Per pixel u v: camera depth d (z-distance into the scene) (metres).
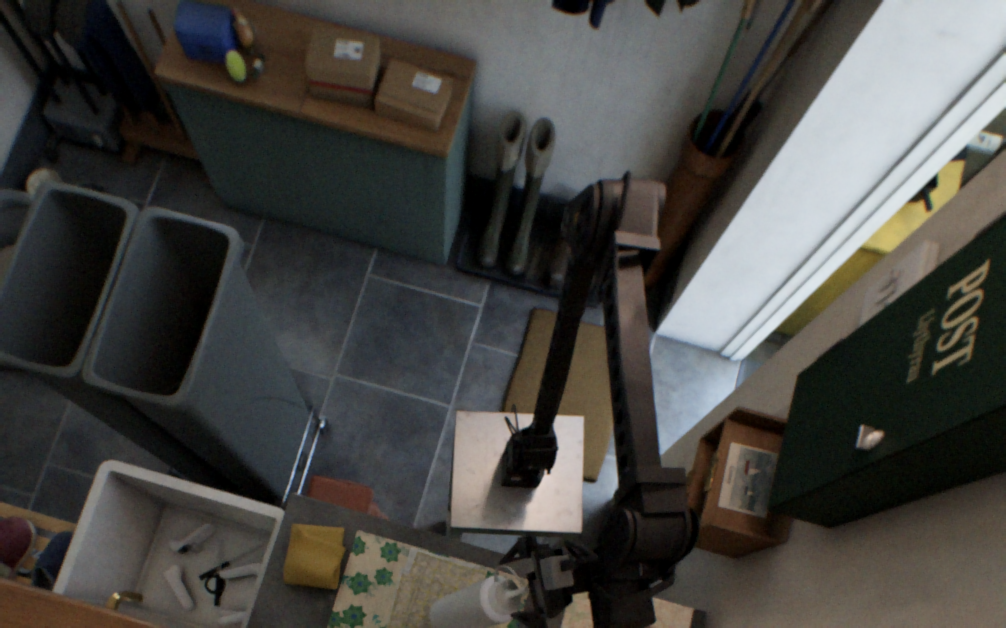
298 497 0.904
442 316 1.883
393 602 0.878
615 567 0.417
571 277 0.553
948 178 1.477
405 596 0.874
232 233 0.961
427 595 0.866
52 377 0.947
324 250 1.910
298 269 1.901
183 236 1.005
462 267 1.869
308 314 1.883
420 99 1.416
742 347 1.795
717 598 0.895
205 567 1.165
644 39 1.330
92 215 1.018
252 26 1.427
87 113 1.853
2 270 1.752
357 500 1.342
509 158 1.578
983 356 0.417
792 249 1.422
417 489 1.815
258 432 1.297
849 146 1.153
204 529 1.138
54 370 0.932
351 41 1.387
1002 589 0.434
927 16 0.928
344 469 1.822
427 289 1.894
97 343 0.938
